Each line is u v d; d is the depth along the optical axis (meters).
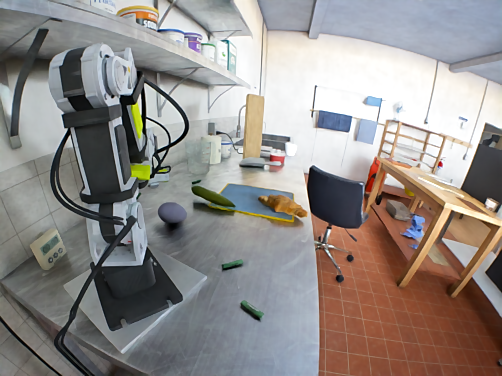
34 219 0.439
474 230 2.409
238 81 0.946
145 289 0.353
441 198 1.037
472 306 1.170
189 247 0.486
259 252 0.472
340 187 1.244
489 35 0.842
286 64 3.147
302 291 0.372
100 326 0.295
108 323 0.291
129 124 0.307
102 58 0.165
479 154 1.132
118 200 0.270
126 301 0.329
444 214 1.050
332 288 1.532
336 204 1.335
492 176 1.001
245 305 0.339
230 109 1.787
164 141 0.930
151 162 0.440
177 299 0.337
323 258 1.847
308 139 3.804
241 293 0.372
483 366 0.735
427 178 1.453
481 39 0.969
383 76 2.602
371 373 0.935
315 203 1.488
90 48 0.154
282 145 2.009
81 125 0.201
